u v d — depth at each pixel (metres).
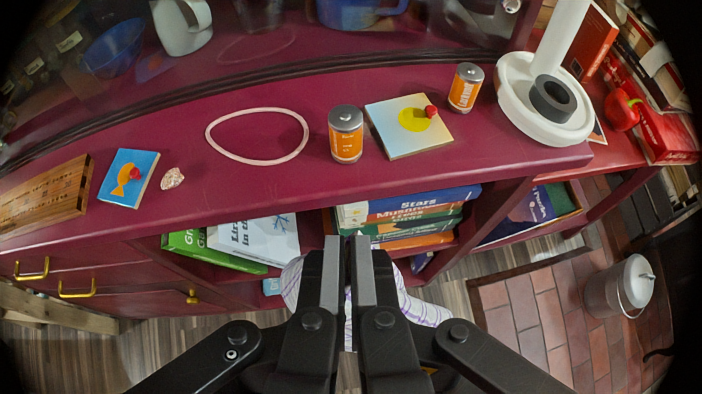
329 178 0.274
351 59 0.326
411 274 0.922
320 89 0.316
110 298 0.590
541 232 0.854
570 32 0.216
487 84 0.317
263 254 0.500
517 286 0.946
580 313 0.884
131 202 0.266
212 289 0.604
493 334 0.890
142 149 0.298
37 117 0.352
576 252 0.981
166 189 0.263
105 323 0.858
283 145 0.289
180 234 0.426
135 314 0.802
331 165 0.279
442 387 0.077
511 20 0.288
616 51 0.453
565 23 0.211
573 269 0.954
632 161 0.424
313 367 0.068
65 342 0.891
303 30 0.362
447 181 0.278
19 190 0.270
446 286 0.975
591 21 0.388
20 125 0.354
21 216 0.254
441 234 0.595
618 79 0.456
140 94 0.335
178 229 0.280
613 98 0.416
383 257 0.111
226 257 0.501
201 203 0.269
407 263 0.935
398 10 0.321
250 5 0.401
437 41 0.348
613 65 0.458
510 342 0.874
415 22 0.365
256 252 0.485
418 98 0.299
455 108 0.294
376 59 0.328
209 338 0.074
